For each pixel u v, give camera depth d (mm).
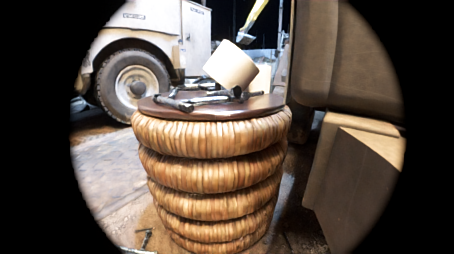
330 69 119
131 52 1303
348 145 96
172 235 421
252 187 361
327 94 127
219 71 366
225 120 281
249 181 316
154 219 534
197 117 263
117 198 602
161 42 1514
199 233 350
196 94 486
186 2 1594
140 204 596
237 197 337
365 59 100
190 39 1737
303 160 962
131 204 590
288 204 626
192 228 354
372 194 70
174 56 1657
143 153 345
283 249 444
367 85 105
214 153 268
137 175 771
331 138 115
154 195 371
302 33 122
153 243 443
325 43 113
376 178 69
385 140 85
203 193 304
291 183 755
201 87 560
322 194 127
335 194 107
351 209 86
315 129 1521
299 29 124
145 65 1453
